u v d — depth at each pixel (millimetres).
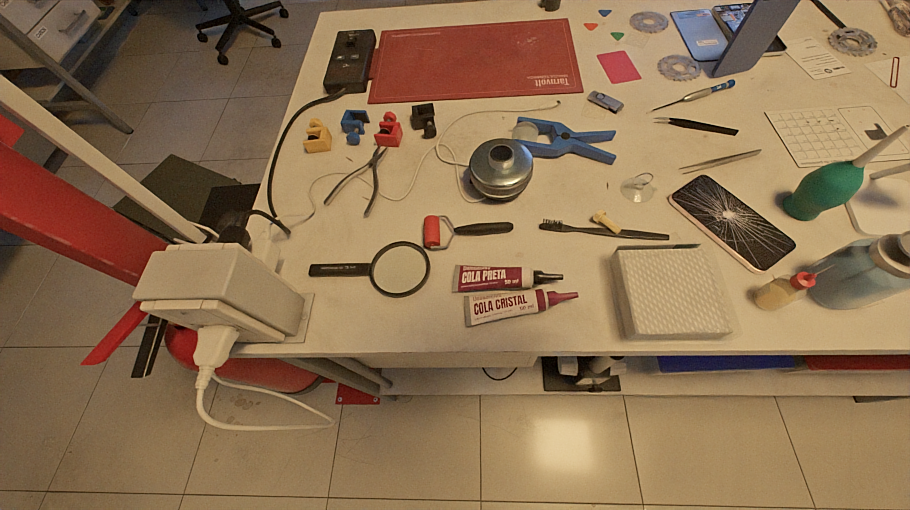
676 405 1094
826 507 956
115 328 470
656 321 388
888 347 390
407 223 510
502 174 475
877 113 540
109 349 447
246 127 1818
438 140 572
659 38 661
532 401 1128
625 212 493
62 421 1202
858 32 618
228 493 1069
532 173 490
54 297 1430
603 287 444
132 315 485
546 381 948
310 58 709
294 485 1067
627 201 501
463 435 1097
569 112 589
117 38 2299
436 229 479
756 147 529
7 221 276
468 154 562
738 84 592
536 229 490
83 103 1694
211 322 358
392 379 990
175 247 353
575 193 513
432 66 664
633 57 642
